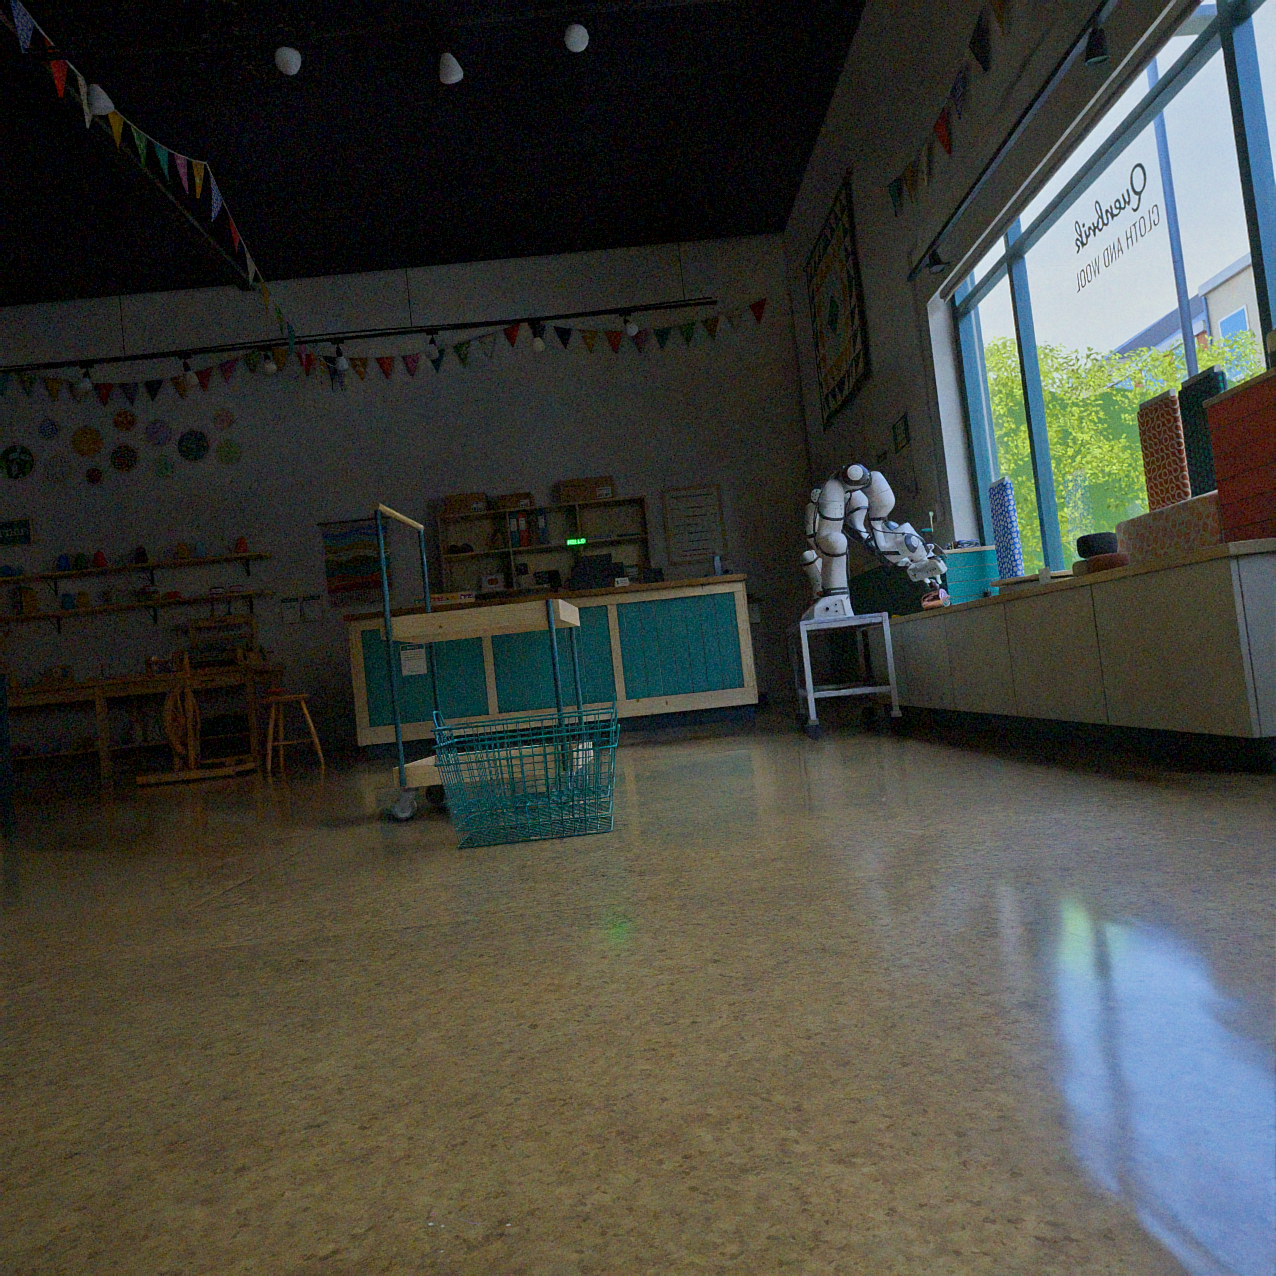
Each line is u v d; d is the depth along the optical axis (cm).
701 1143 68.5
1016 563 422.2
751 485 825.7
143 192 669.1
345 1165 70.9
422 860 202.5
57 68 394.6
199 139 615.3
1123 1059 74.7
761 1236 56.6
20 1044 107.5
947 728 387.2
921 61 477.5
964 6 420.9
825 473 774.9
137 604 787.5
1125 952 99.2
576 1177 65.6
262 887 190.6
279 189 683.6
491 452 822.8
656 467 824.9
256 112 594.0
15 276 769.9
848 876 146.4
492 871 181.6
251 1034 102.5
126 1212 67.4
